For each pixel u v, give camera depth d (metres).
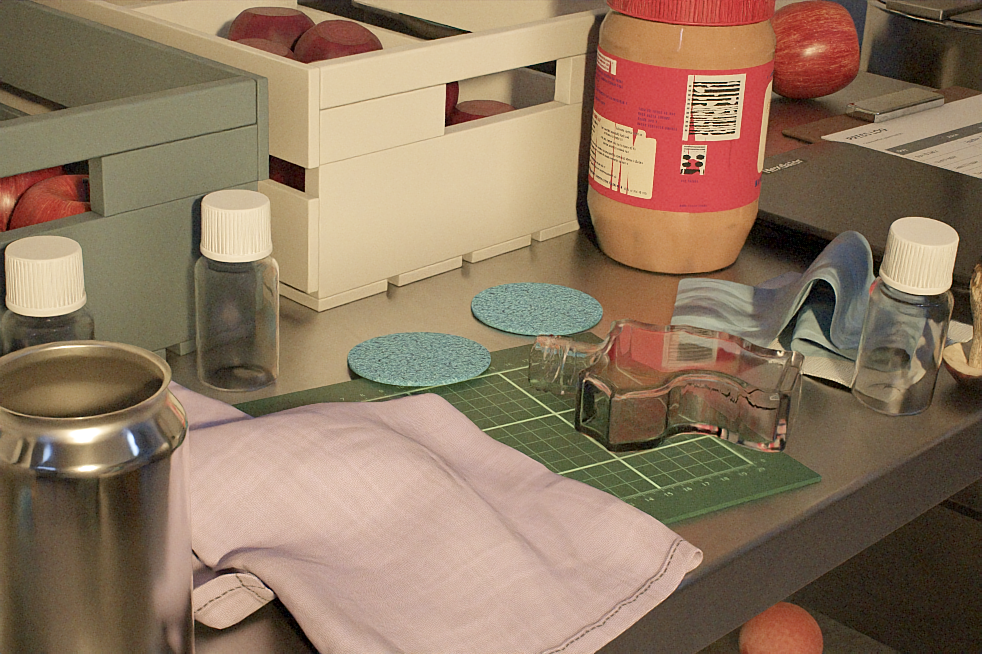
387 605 0.599
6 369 0.518
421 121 0.893
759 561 0.687
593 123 0.957
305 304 0.887
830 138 1.208
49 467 0.483
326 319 0.873
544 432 0.757
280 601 0.624
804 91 1.301
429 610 0.602
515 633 0.603
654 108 0.912
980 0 1.559
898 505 0.766
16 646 0.509
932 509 2.030
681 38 0.897
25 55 0.946
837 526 0.728
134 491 0.493
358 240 0.886
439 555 0.626
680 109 0.908
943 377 0.840
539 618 0.611
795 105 1.308
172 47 0.855
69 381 0.541
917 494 0.777
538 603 0.617
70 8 0.961
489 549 0.630
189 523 0.525
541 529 0.669
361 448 0.663
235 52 0.864
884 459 0.753
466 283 0.929
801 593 1.839
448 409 0.742
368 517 0.648
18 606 0.502
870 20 1.620
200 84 0.792
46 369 0.532
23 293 0.693
